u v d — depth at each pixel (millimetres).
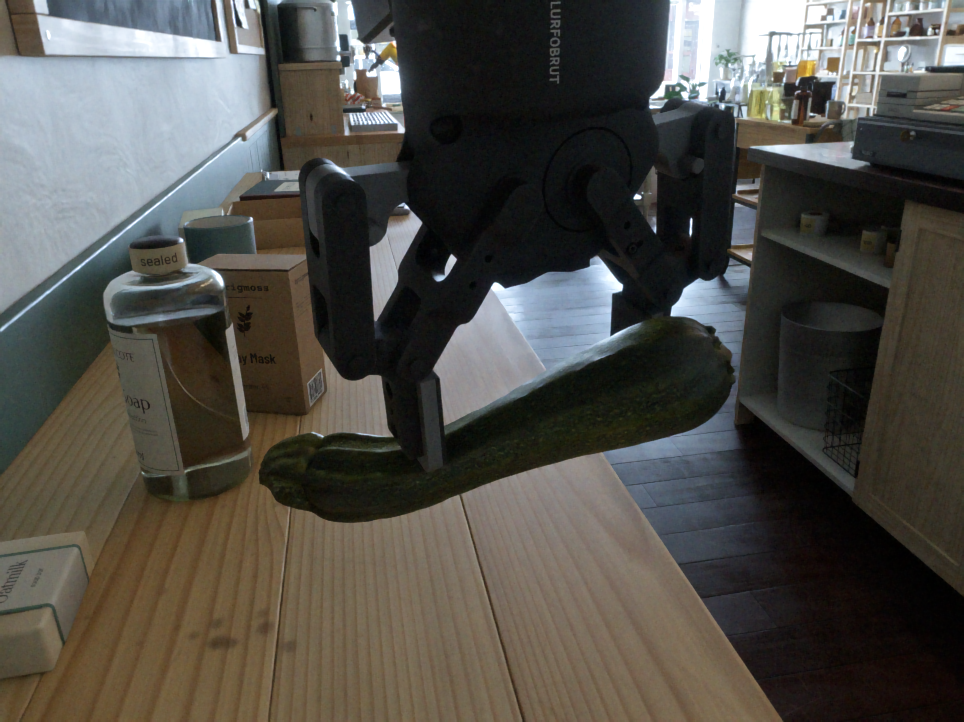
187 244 918
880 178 1692
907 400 1722
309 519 485
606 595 409
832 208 2334
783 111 3599
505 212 209
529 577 425
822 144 2239
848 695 1488
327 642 382
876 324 2264
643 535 459
